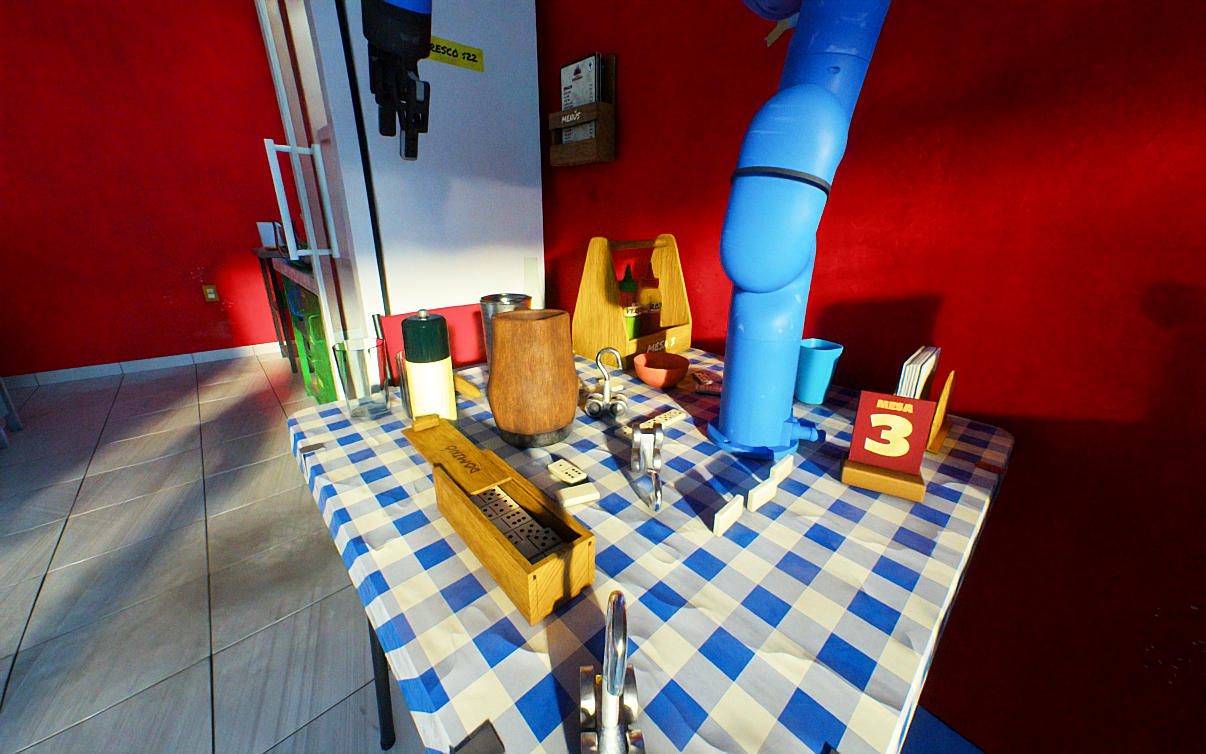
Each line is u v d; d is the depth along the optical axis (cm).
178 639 116.2
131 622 121.5
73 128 270.5
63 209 275.0
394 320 108.4
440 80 107.6
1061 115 58.1
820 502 48.9
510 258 131.5
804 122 40.7
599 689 27.3
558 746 26.6
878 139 72.2
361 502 48.8
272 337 349.8
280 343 336.2
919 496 48.7
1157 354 56.4
